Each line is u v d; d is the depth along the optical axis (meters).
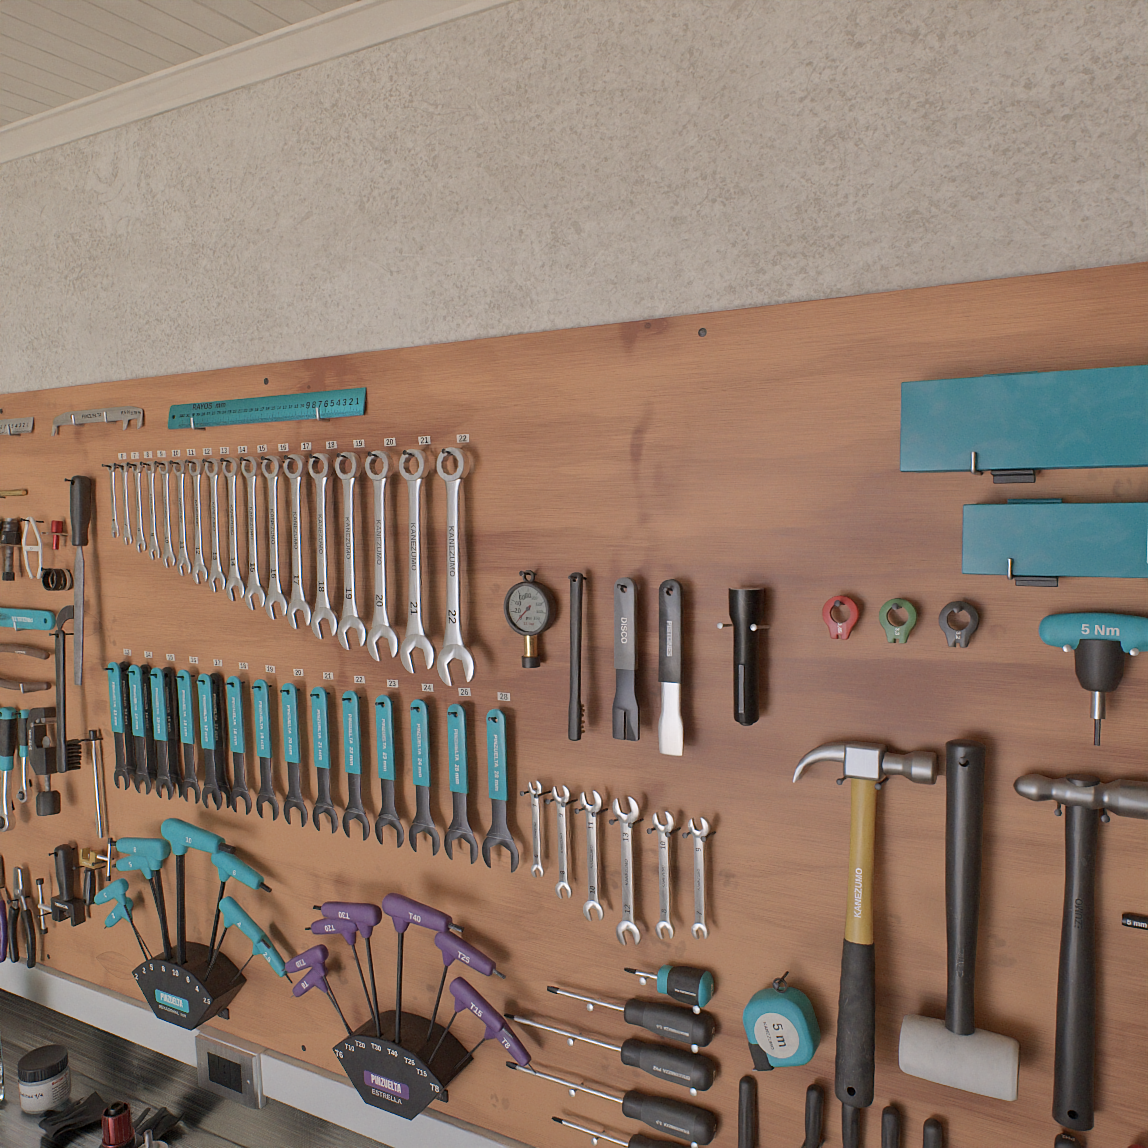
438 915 1.076
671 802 0.984
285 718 1.217
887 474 0.846
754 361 0.894
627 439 0.966
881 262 0.847
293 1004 1.296
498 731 1.057
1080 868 0.778
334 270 1.151
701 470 0.931
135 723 1.356
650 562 0.968
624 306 0.972
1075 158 0.767
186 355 1.291
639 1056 1.005
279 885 1.285
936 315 0.813
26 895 1.587
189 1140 1.388
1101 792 0.765
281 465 1.177
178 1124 1.424
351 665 1.180
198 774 1.342
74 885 1.517
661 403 0.944
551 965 1.080
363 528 1.148
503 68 1.011
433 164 1.066
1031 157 0.782
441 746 1.124
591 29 0.958
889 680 0.864
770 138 0.883
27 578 1.492
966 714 0.835
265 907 1.303
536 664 1.024
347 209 1.132
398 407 1.103
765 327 0.885
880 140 0.837
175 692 1.340
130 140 1.301
